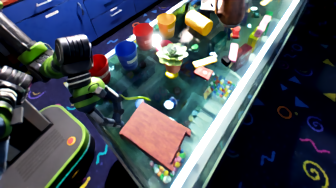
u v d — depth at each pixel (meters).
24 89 0.481
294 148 1.307
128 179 1.238
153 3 2.826
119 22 2.378
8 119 0.382
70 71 0.467
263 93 1.631
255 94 1.215
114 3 2.205
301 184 1.168
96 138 1.446
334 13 2.406
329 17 2.353
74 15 1.885
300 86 1.658
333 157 1.262
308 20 2.338
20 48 0.692
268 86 1.679
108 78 0.751
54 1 1.691
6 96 0.408
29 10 1.570
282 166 1.236
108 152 1.366
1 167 0.365
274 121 1.448
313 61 1.855
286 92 1.624
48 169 1.104
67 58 0.468
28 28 1.616
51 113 1.366
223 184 1.185
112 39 2.332
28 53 0.690
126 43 0.809
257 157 1.279
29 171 1.105
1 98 0.401
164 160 0.509
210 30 0.947
